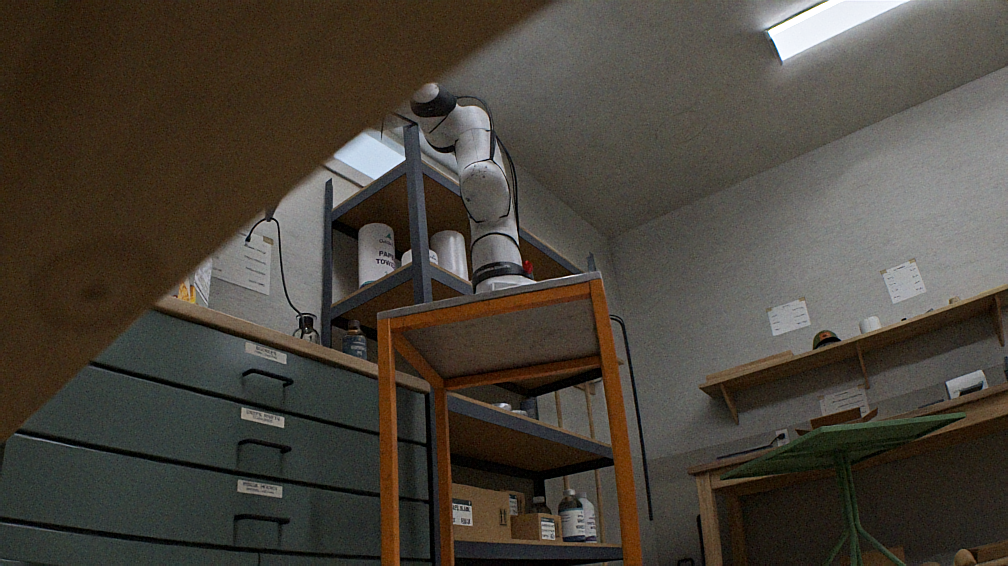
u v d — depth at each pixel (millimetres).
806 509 2682
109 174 235
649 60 2574
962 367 2145
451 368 1407
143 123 209
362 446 1335
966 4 1739
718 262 3410
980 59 1999
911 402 2342
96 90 191
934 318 2168
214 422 1108
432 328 1205
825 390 2741
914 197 2451
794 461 1942
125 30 168
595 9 2336
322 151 227
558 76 2746
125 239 282
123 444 979
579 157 3315
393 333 1170
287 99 201
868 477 2452
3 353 414
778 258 3094
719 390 3140
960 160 2231
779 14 2162
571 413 2973
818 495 2648
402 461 1405
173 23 167
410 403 1479
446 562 1316
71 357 422
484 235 1292
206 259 301
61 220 264
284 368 1253
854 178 2756
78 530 903
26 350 409
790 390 2904
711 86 2670
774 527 2800
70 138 213
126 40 172
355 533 1252
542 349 1299
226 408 1134
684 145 3123
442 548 1331
